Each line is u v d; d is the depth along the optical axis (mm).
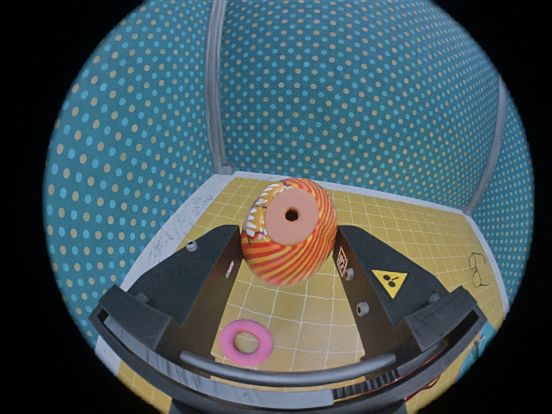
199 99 344
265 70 327
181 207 373
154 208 278
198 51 239
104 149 116
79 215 72
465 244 259
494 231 193
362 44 225
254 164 521
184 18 110
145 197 247
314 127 411
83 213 82
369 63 258
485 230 255
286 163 498
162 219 308
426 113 284
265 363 124
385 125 355
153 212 276
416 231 328
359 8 136
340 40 234
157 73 166
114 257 151
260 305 201
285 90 359
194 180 425
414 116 306
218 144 457
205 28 198
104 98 72
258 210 68
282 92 364
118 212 172
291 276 70
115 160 149
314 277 246
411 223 354
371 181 471
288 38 255
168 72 194
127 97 125
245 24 224
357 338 151
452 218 368
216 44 252
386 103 315
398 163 409
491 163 208
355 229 88
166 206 320
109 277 124
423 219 367
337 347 144
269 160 502
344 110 363
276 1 161
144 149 220
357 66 274
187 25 138
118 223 171
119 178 168
